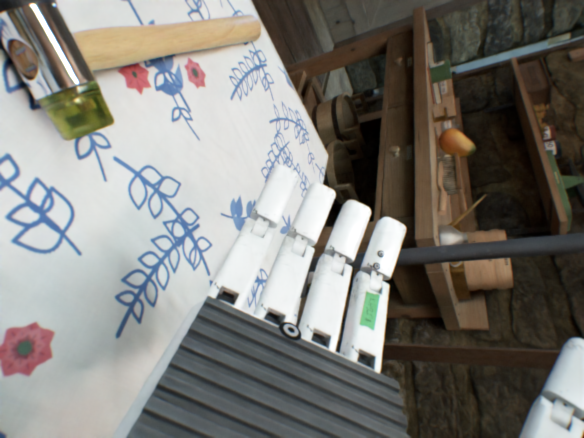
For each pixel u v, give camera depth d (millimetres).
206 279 327
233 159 388
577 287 1295
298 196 518
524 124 1710
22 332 195
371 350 149
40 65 194
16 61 198
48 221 214
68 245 222
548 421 132
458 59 3293
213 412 89
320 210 178
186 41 307
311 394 106
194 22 324
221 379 96
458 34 3126
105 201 248
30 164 209
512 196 1616
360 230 179
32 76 200
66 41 200
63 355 212
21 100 209
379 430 105
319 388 110
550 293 1328
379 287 174
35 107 215
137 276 263
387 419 112
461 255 376
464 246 377
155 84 302
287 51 2419
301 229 173
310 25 2872
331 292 160
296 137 537
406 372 1371
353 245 176
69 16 241
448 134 1499
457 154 1497
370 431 105
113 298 244
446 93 1822
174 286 293
